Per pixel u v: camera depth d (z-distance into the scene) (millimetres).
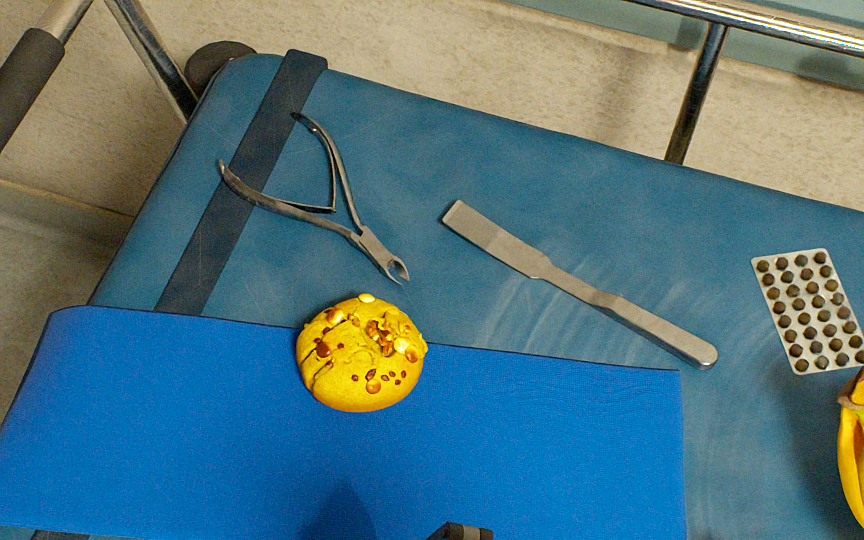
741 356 952
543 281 983
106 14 1418
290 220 1007
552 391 929
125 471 884
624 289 981
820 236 1013
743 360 950
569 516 876
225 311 961
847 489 853
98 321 949
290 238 998
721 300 978
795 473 902
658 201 1030
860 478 815
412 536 865
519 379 933
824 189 1274
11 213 1914
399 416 914
